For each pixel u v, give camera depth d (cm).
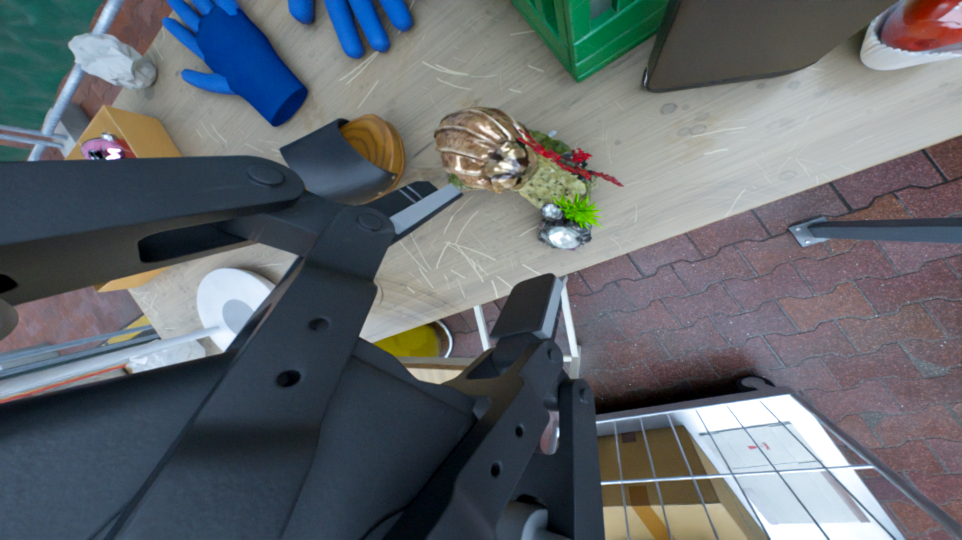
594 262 23.8
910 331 82.2
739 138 19.1
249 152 33.7
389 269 30.7
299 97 28.8
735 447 87.6
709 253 93.9
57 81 149.6
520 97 22.9
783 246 87.4
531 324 8.9
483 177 15.7
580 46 17.1
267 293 35.2
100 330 251.6
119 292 226.4
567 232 18.9
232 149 34.4
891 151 17.0
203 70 33.3
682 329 101.3
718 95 19.0
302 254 6.3
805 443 81.3
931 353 81.8
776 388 84.5
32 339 309.9
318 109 29.3
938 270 77.8
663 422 93.7
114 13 132.9
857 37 16.5
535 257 25.3
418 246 28.9
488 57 23.1
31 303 289.7
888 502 92.5
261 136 32.5
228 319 39.1
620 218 22.4
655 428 94.9
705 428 81.5
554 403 8.2
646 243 22.2
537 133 19.8
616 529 75.8
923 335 81.5
